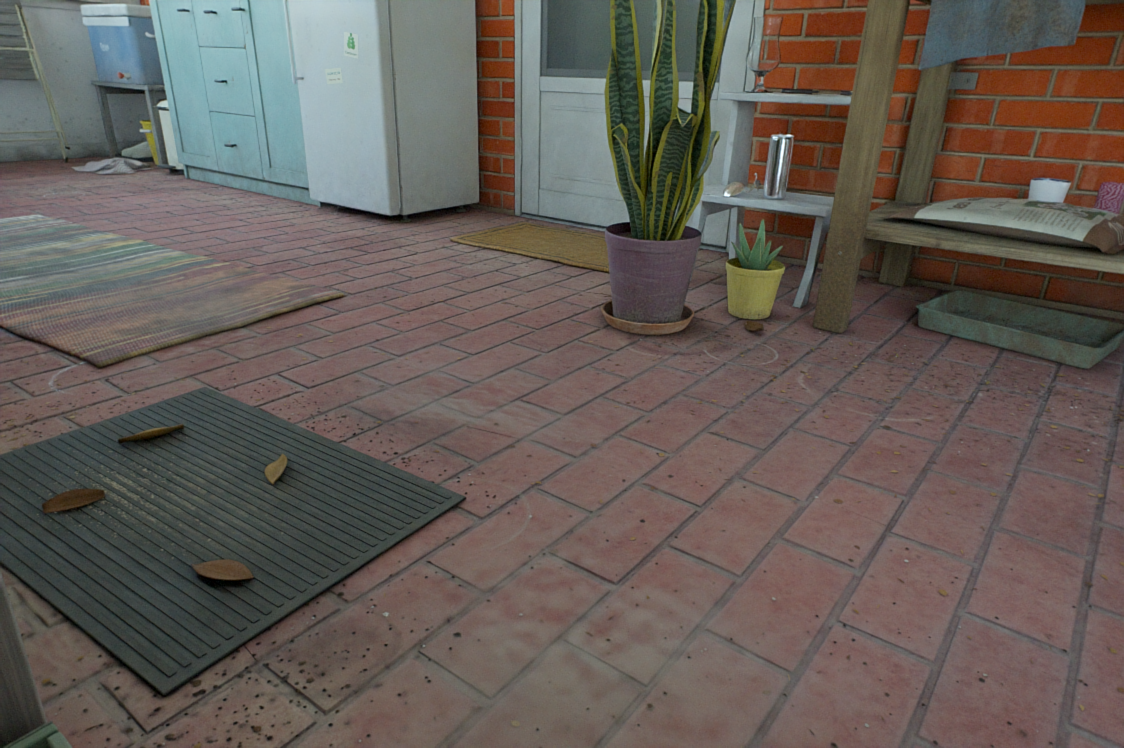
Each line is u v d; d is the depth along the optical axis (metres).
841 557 0.917
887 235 1.625
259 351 1.511
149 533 0.919
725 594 0.849
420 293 1.921
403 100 2.585
